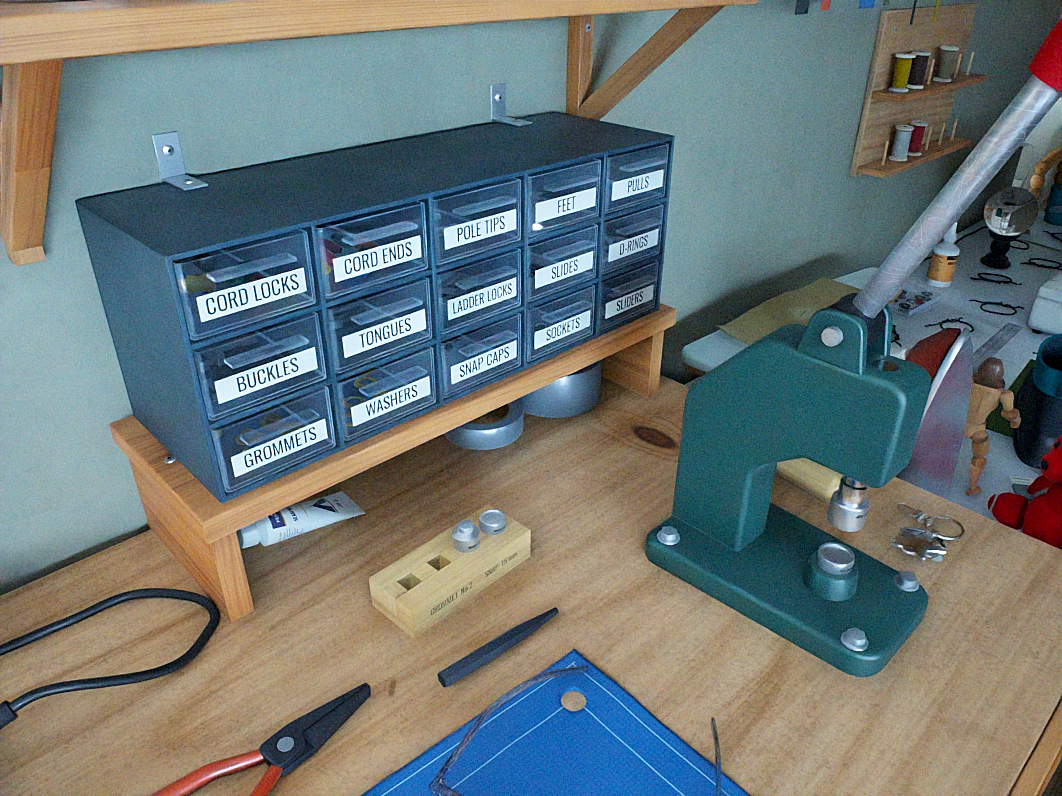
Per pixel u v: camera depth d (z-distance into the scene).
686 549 0.612
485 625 0.572
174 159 0.578
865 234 1.498
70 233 0.550
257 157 0.624
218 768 0.460
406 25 0.450
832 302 1.163
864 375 0.483
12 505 0.589
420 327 0.594
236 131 0.605
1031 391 1.005
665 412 0.831
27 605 0.583
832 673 0.536
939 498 0.705
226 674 0.531
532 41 0.773
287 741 0.475
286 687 0.523
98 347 0.592
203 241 0.464
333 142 0.665
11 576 0.607
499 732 0.493
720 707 0.512
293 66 0.617
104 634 0.560
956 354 0.778
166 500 0.583
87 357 0.589
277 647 0.552
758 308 1.138
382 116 0.689
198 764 0.472
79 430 0.604
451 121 0.742
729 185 1.110
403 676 0.532
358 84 0.662
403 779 0.465
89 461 0.618
